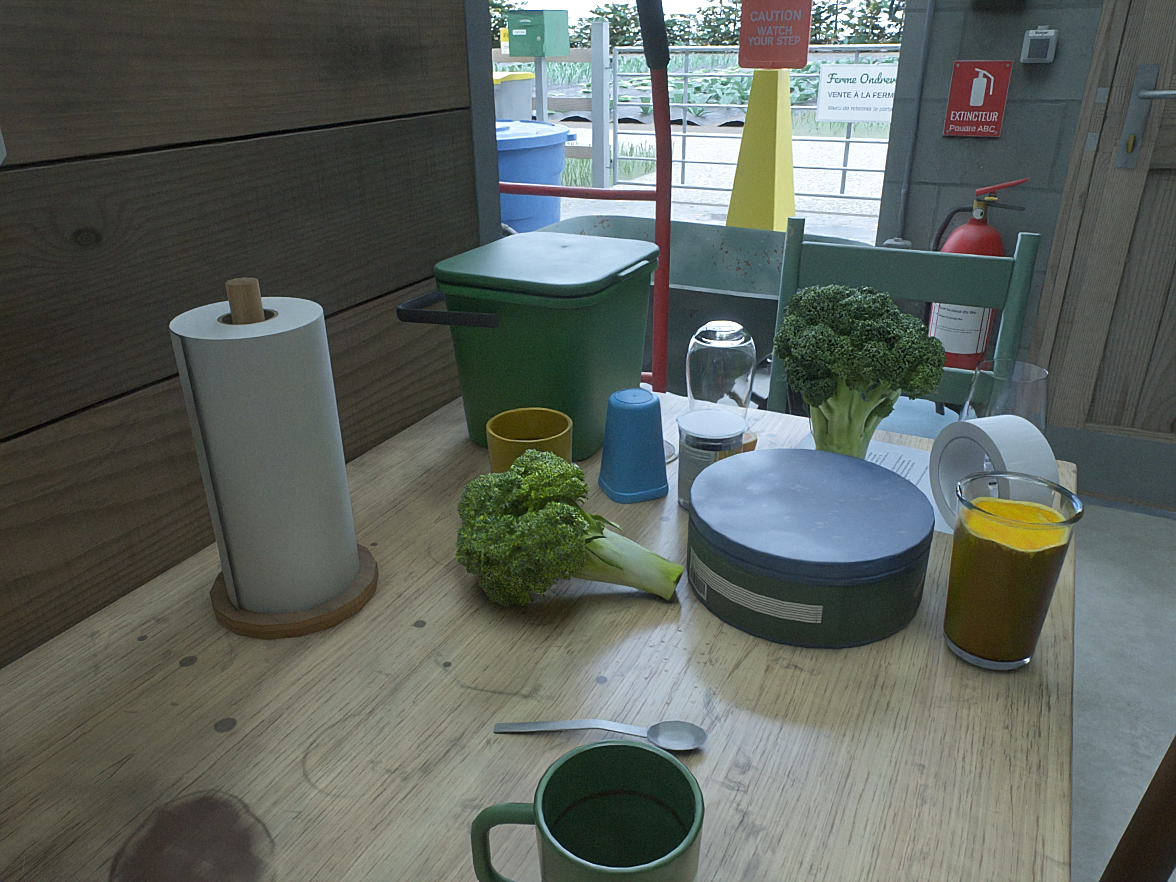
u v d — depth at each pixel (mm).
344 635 679
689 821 427
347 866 491
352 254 911
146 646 671
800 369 846
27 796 541
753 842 502
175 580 752
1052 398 2331
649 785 450
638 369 1021
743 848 498
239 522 650
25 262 620
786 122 3090
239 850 501
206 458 638
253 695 619
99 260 668
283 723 594
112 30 647
